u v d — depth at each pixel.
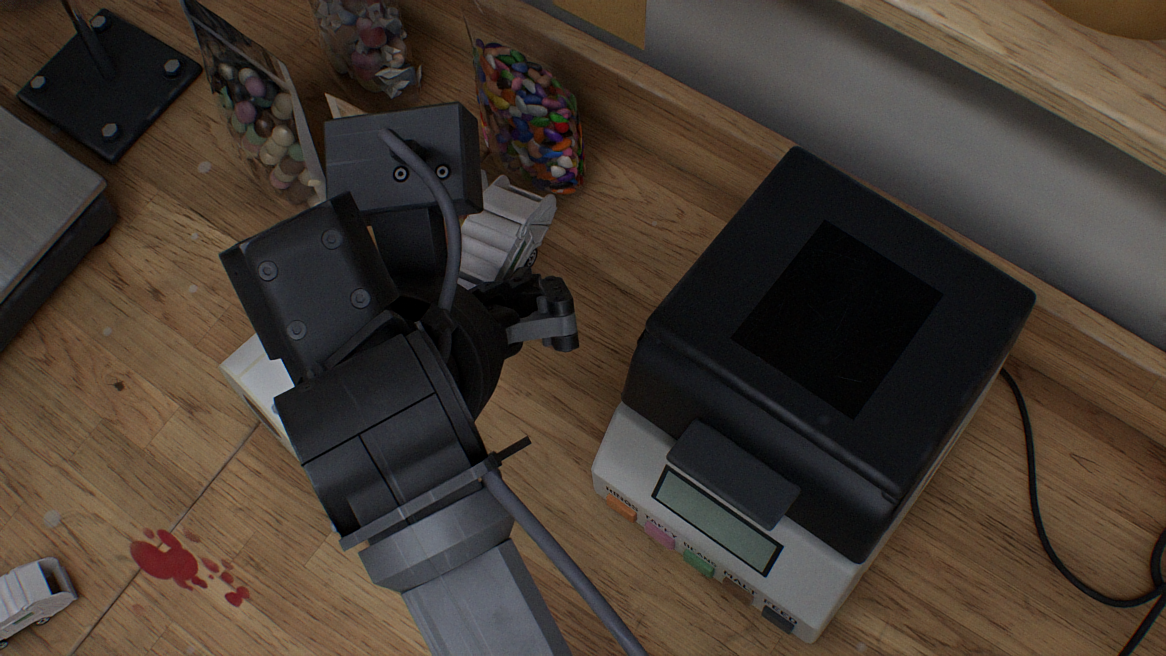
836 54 0.884
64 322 1.029
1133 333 0.911
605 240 1.032
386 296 0.509
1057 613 0.875
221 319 1.021
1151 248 0.827
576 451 0.954
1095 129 0.508
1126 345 0.872
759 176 0.993
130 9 1.179
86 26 1.061
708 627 0.889
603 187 1.054
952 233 0.920
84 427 0.985
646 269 1.018
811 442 0.774
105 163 1.098
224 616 0.911
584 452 0.953
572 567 0.422
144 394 0.995
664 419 0.837
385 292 0.509
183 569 0.928
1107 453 0.926
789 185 0.843
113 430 0.982
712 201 1.043
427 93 1.108
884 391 0.775
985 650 0.868
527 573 0.441
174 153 1.098
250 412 0.983
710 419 0.808
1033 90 0.515
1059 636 0.868
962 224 0.946
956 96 0.839
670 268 1.017
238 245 0.490
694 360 0.797
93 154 1.104
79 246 1.024
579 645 0.889
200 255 1.049
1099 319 0.882
